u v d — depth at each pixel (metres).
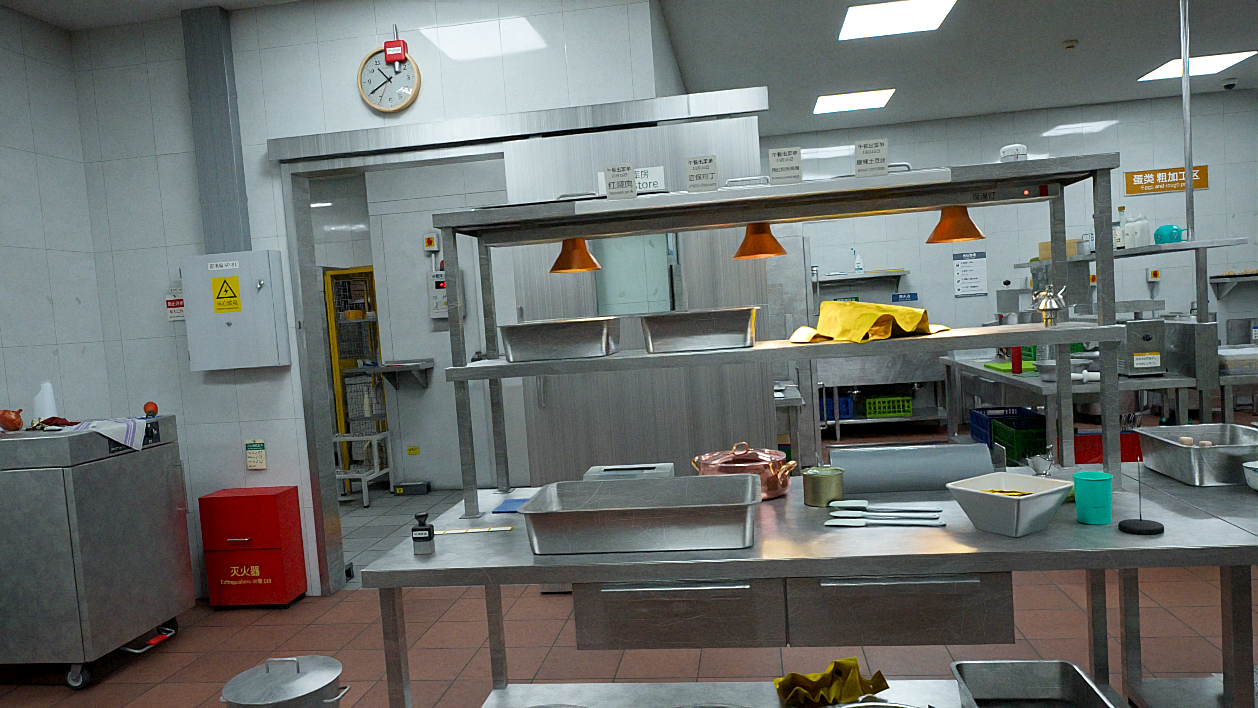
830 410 7.904
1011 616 1.677
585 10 3.924
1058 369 2.338
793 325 6.071
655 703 2.438
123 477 3.491
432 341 6.745
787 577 1.734
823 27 5.083
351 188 8.939
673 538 1.819
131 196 4.299
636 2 3.890
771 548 1.794
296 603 4.218
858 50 5.616
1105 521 1.792
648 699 2.467
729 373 3.886
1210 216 7.836
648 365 2.166
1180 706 2.210
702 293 3.876
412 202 6.686
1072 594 3.594
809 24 5.008
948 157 8.109
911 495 2.169
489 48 3.997
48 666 3.612
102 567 3.351
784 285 6.059
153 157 4.268
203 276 4.142
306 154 4.068
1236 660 1.648
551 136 3.987
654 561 1.762
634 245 3.971
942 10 4.900
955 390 7.598
